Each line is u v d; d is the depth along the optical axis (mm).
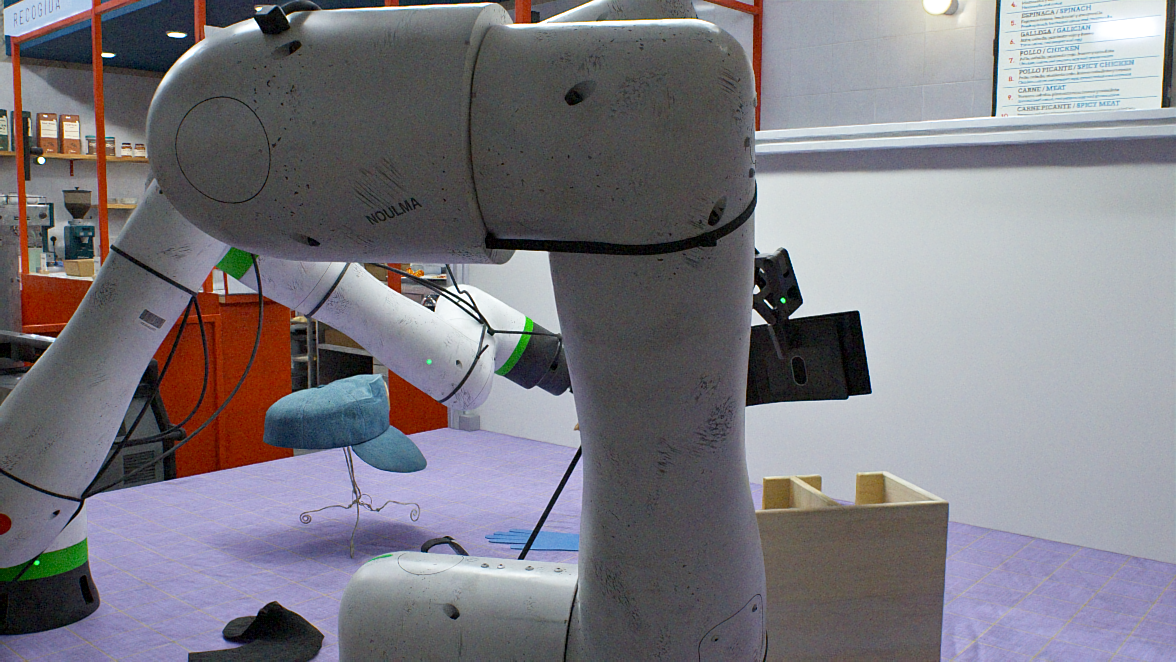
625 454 536
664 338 481
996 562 1508
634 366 493
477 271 2444
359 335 1384
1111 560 1515
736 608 605
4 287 2936
